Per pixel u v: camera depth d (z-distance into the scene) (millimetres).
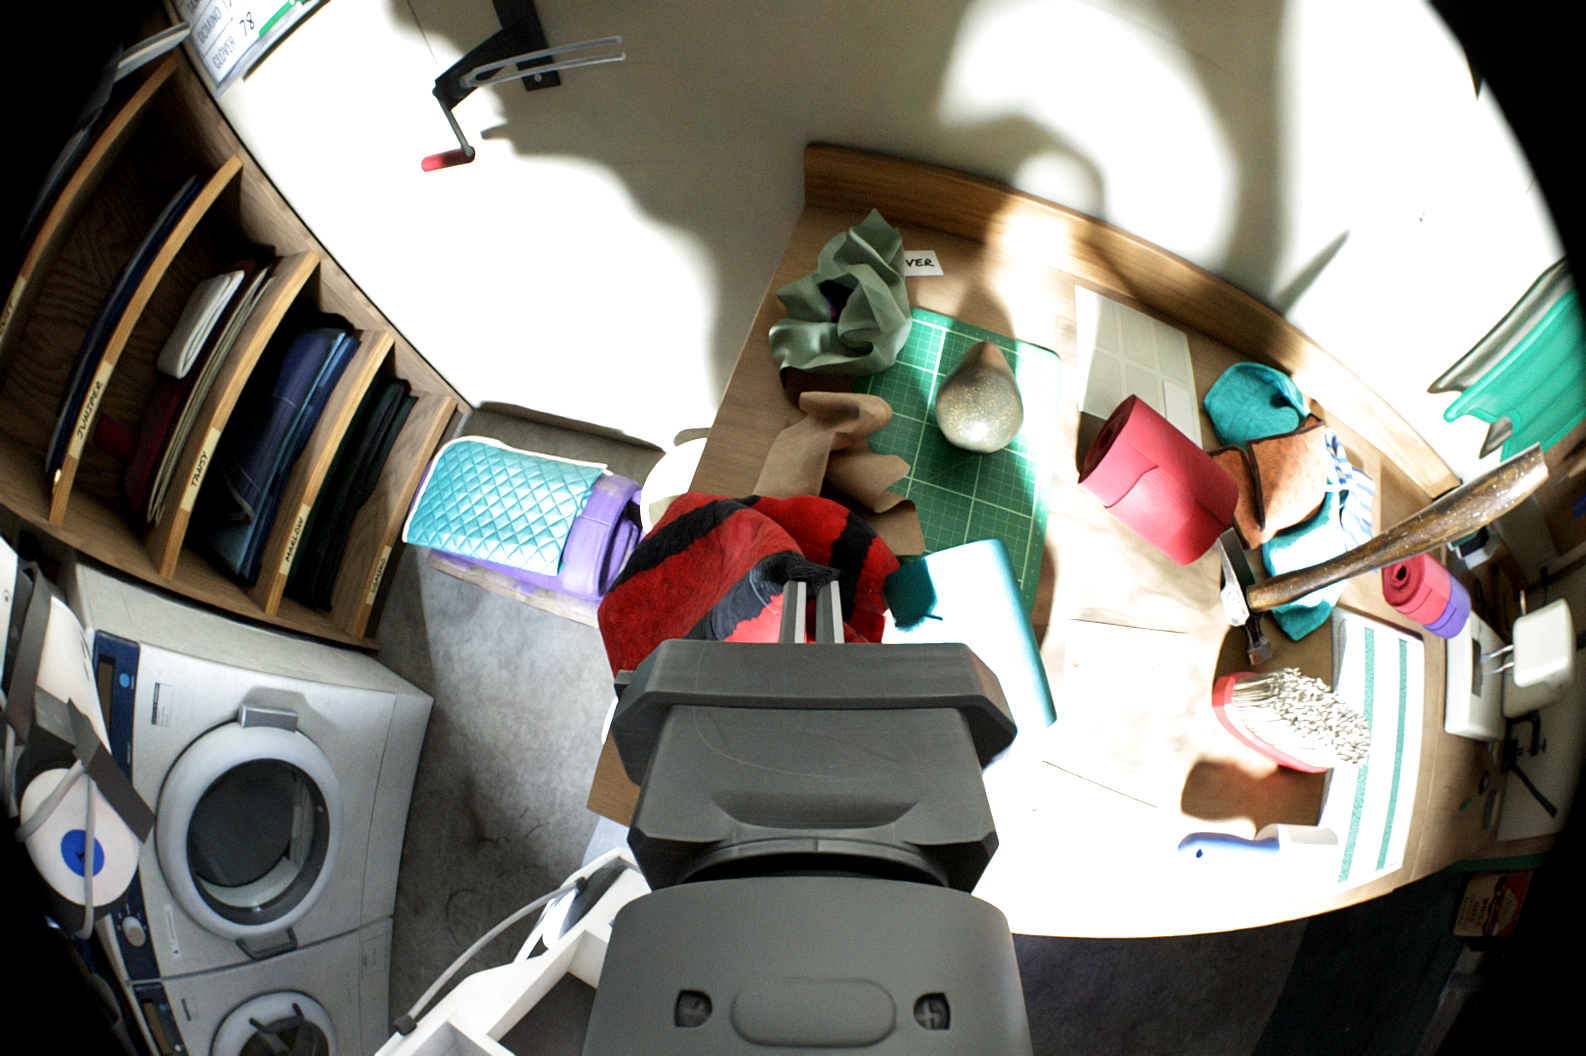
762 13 288
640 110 407
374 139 426
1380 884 208
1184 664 321
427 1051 161
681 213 545
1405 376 271
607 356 917
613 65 353
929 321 417
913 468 375
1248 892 254
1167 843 281
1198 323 411
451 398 1253
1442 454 288
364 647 1160
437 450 1295
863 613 341
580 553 979
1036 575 347
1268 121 189
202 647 457
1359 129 121
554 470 1030
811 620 200
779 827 90
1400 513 343
